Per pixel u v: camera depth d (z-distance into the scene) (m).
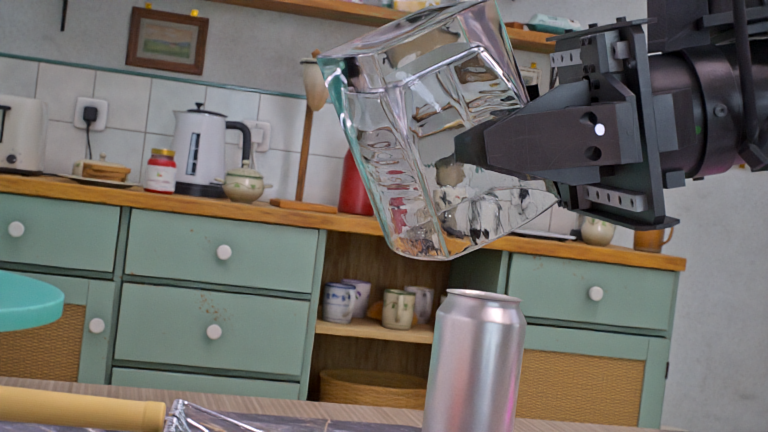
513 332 0.794
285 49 3.154
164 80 3.079
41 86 3.013
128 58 3.048
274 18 3.144
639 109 0.469
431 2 3.051
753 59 0.509
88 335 2.596
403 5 3.040
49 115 3.021
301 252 2.692
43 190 2.553
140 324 2.621
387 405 2.859
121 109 3.059
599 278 2.852
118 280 2.624
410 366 3.251
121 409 0.824
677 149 0.471
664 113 0.468
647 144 0.467
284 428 1.061
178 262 2.633
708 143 0.501
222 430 1.021
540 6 3.303
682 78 0.502
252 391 2.681
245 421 1.069
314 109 2.873
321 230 2.718
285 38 3.153
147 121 3.074
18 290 2.064
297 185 2.960
